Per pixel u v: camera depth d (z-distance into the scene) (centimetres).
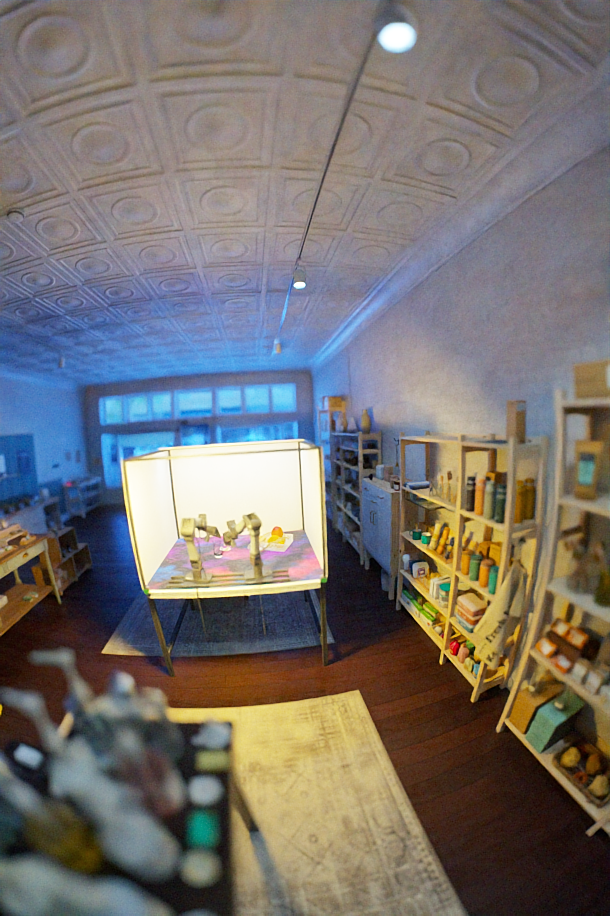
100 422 731.5
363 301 342.3
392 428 344.8
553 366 129.8
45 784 37.1
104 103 62.3
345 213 174.7
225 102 80.0
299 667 206.5
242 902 40.9
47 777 39.6
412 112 86.0
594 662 88.3
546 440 137.5
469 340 197.5
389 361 336.2
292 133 103.5
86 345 386.1
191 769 57.5
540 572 142.2
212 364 654.4
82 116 63.9
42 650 183.4
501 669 157.3
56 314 259.7
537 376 141.8
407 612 269.5
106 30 29.6
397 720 147.4
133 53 43.6
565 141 72.2
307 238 207.1
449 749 117.9
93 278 212.2
